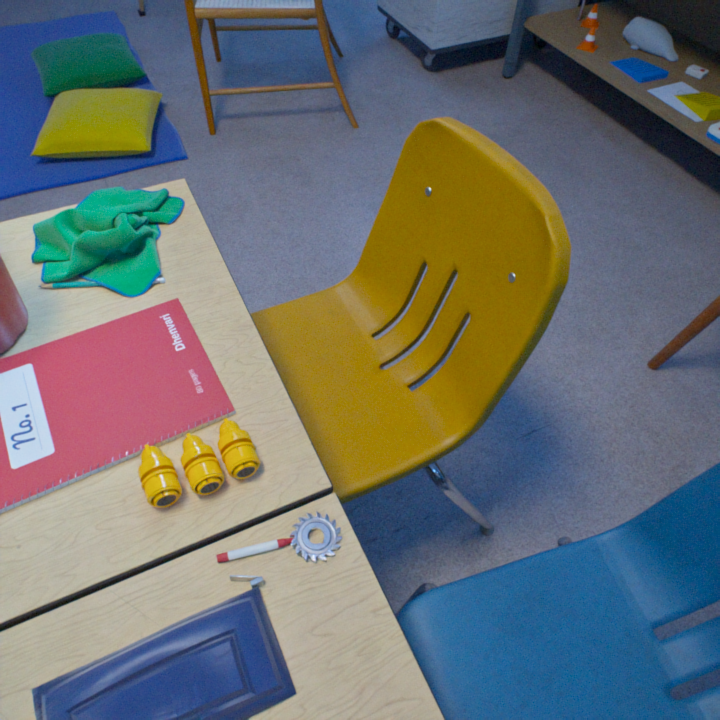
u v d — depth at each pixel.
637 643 0.743
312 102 2.443
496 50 2.775
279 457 0.605
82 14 2.941
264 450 0.610
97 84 2.393
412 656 0.489
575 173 2.144
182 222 0.844
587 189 2.083
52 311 0.730
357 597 0.518
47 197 2.009
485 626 0.738
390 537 1.268
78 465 0.588
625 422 1.464
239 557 0.535
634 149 2.251
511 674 0.709
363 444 0.910
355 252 1.852
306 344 1.042
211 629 0.473
